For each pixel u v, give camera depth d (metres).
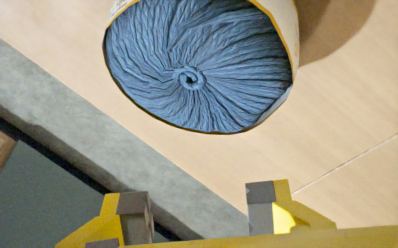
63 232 1.770
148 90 0.398
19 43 0.483
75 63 0.485
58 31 0.469
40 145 1.939
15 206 1.718
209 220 2.024
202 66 0.380
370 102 0.459
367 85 0.450
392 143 0.479
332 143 0.489
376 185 0.508
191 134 0.509
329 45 0.436
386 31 0.421
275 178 0.523
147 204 0.250
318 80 0.455
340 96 0.460
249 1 0.368
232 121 0.403
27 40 0.480
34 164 1.809
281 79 0.391
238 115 0.400
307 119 0.479
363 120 0.470
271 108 0.422
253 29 0.373
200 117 0.405
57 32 0.470
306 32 0.433
